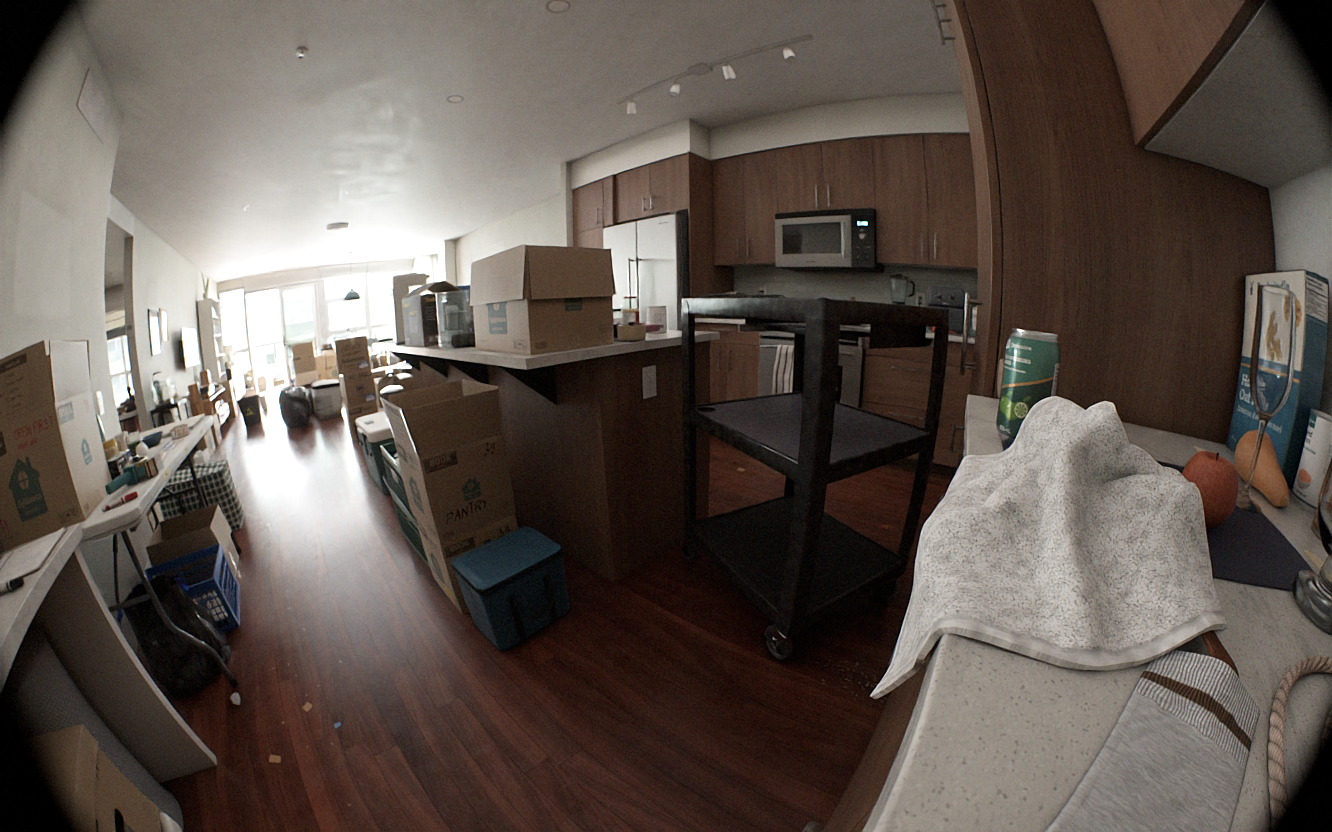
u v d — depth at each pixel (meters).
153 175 1.001
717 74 2.089
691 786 0.728
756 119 2.737
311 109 1.508
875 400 2.489
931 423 1.104
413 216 4.841
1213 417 0.273
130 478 0.478
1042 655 0.108
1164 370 0.340
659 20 1.501
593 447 1.417
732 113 2.692
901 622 1.209
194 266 3.306
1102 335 0.413
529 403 1.636
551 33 1.530
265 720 0.610
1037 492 0.177
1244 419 0.200
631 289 3.385
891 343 1.011
